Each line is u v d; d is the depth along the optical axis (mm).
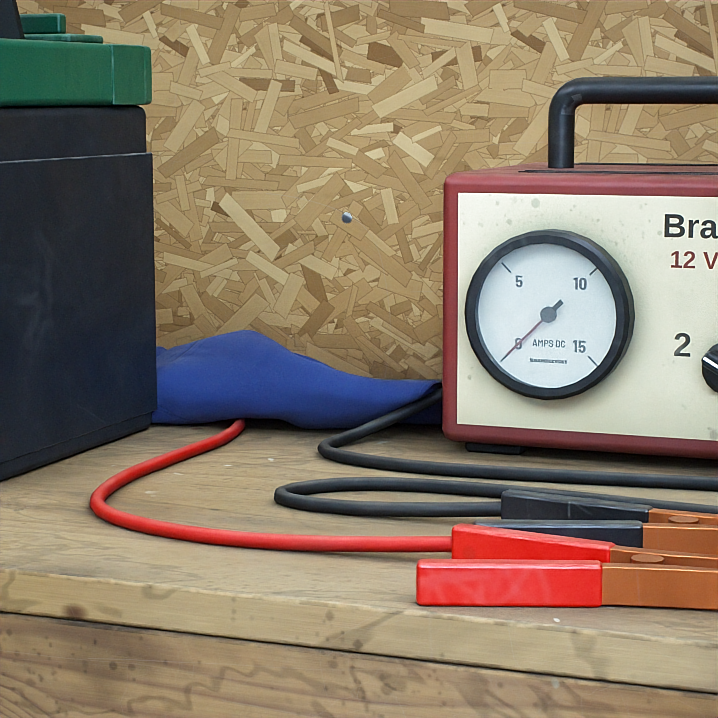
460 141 1129
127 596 679
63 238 886
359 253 1163
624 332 859
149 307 973
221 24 1177
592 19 1089
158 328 1223
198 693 675
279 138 1173
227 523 769
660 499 812
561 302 874
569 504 740
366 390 944
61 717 698
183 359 1004
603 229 869
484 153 1124
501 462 895
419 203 1144
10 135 839
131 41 1202
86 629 689
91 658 690
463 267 897
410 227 1149
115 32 1205
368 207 1157
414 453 918
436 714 641
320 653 654
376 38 1140
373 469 879
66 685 695
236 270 1196
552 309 876
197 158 1196
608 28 1086
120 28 1203
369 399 944
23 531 755
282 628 657
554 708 624
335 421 959
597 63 1091
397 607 642
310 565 700
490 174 890
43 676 699
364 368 1173
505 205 885
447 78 1127
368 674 648
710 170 917
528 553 680
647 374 870
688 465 887
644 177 862
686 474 866
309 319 1182
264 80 1171
